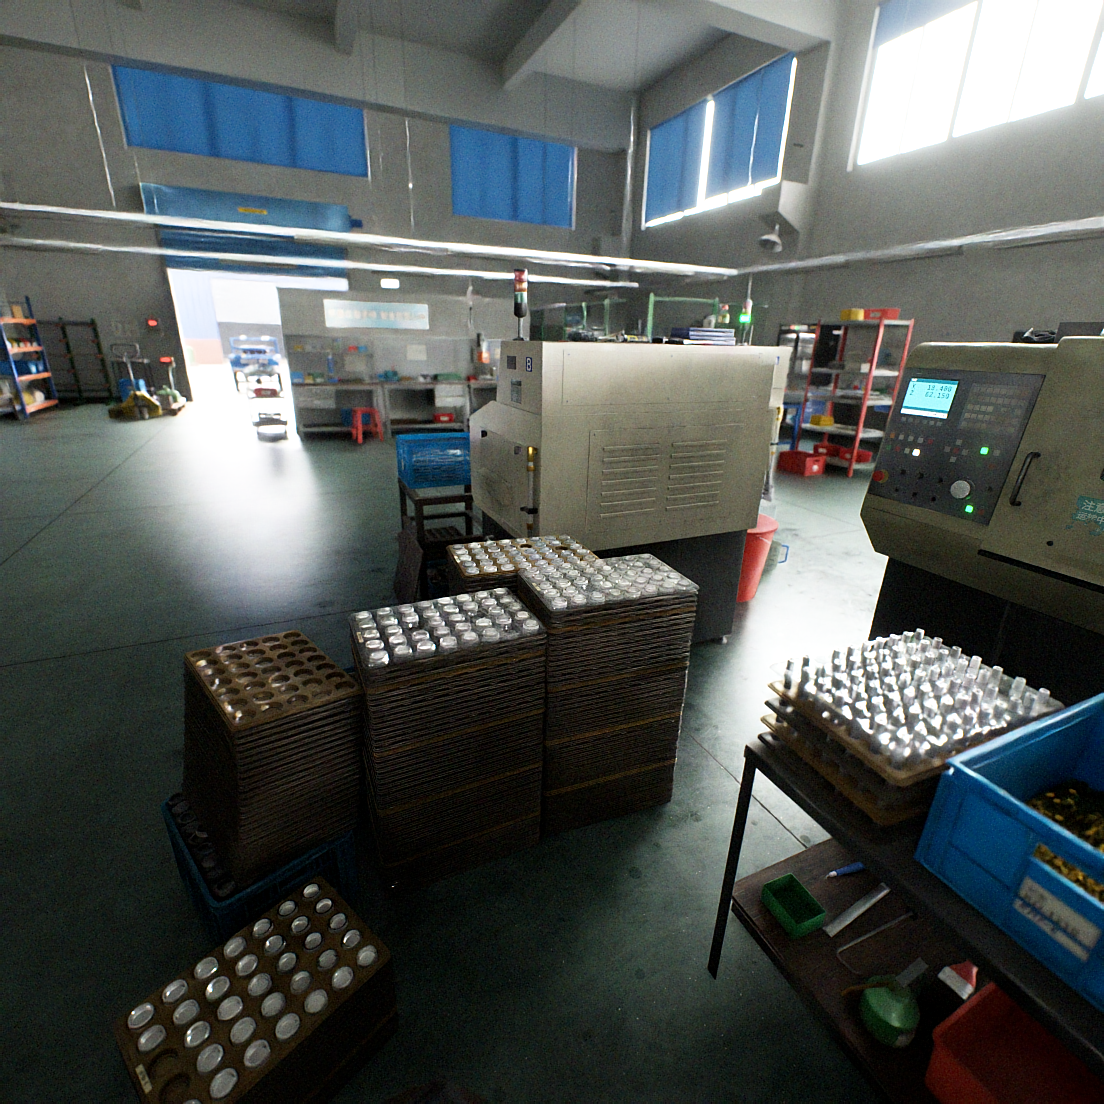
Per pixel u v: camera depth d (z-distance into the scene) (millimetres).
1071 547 1613
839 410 9281
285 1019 1037
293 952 1144
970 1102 862
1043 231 6039
